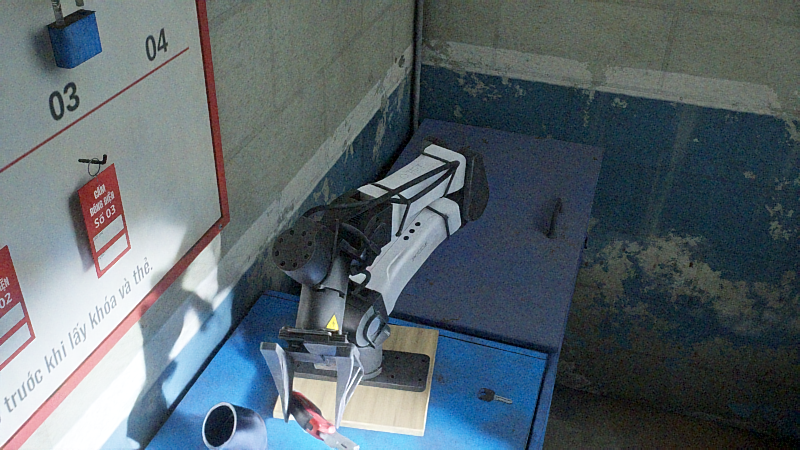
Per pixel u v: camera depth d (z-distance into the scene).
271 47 1.209
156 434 1.074
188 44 0.958
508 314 1.378
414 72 2.001
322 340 0.922
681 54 1.810
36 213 0.759
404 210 1.058
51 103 0.749
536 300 1.413
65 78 0.761
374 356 1.127
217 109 1.051
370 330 1.071
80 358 0.871
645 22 1.798
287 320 1.277
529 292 1.431
